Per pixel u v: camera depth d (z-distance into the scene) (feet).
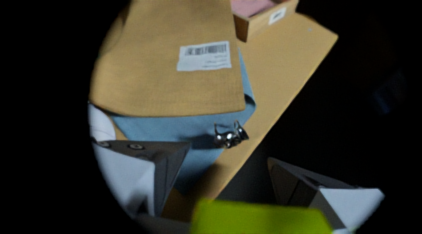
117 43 0.656
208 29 0.713
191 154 0.461
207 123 0.523
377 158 3.749
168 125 0.499
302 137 3.786
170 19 0.751
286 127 3.871
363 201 0.171
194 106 0.535
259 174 3.185
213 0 0.722
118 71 0.538
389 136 3.801
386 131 3.872
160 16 0.761
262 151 3.457
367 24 3.623
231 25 0.695
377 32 3.556
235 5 0.947
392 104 4.153
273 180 0.331
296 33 0.923
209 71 0.624
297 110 4.201
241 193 2.941
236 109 0.531
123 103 0.476
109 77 0.497
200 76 0.608
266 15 0.763
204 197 0.407
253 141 0.516
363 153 3.777
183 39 0.703
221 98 0.558
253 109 0.573
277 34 0.881
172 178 0.251
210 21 0.717
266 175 3.193
